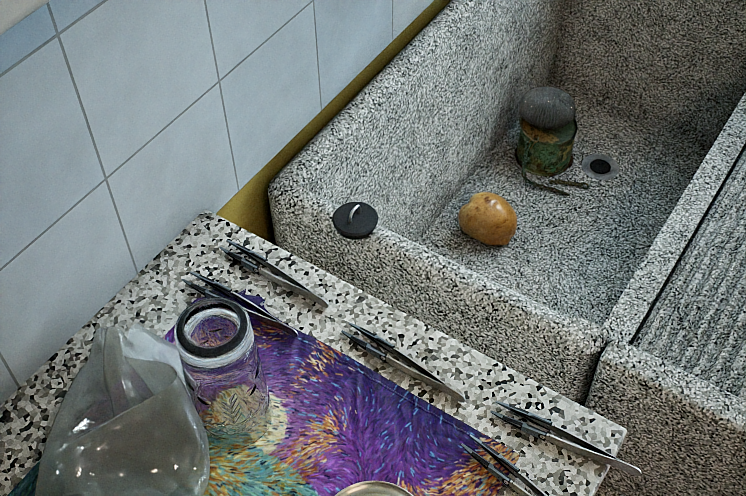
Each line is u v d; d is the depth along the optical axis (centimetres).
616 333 107.1
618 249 141.0
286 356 82.8
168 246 91.2
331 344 83.7
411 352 83.1
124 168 80.6
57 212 75.7
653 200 147.3
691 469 89.3
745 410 82.5
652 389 84.6
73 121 72.7
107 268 84.6
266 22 89.5
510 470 75.3
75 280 81.4
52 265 77.9
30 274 76.1
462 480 75.1
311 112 104.7
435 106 124.9
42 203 73.7
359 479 75.2
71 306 82.5
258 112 95.2
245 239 91.7
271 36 91.3
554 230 143.5
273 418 78.9
